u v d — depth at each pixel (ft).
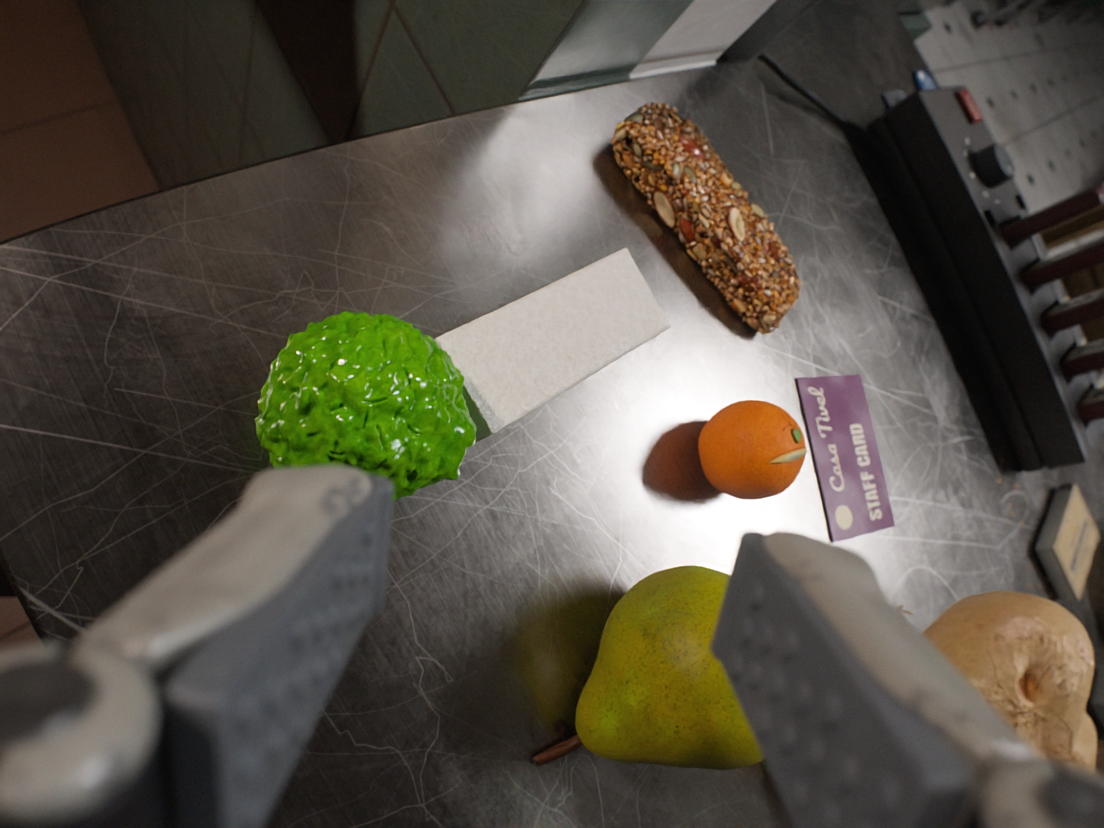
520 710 0.719
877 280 1.437
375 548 0.209
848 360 1.137
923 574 1.112
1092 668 0.732
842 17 1.683
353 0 1.150
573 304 0.778
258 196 0.707
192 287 0.654
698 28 1.003
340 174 0.760
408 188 0.799
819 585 0.181
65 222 0.609
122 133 3.520
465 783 0.672
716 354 0.984
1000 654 0.740
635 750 0.653
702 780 0.808
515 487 0.777
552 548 0.782
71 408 0.577
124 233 0.631
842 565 0.192
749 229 0.982
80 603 0.546
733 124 1.136
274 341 0.682
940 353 1.501
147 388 0.613
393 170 0.795
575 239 0.905
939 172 1.466
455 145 0.846
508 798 0.689
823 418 1.062
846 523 1.033
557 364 0.747
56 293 0.589
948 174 1.451
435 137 0.834
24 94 3.282
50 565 0.541
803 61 1.516
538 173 0.901
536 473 0.795
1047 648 0.726
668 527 0.870
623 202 0.964
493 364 0.708
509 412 0.704
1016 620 0.758
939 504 1.179
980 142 1.534
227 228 0.684
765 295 0.979
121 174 3.476
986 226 1.433
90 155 3.411
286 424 0.533
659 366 0.926
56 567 0.543
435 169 0.823
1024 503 1.556
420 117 1.154
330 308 0.719
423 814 0.644
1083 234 5.067
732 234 0.956
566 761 0.730
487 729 0.696
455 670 0.695
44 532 0.544
